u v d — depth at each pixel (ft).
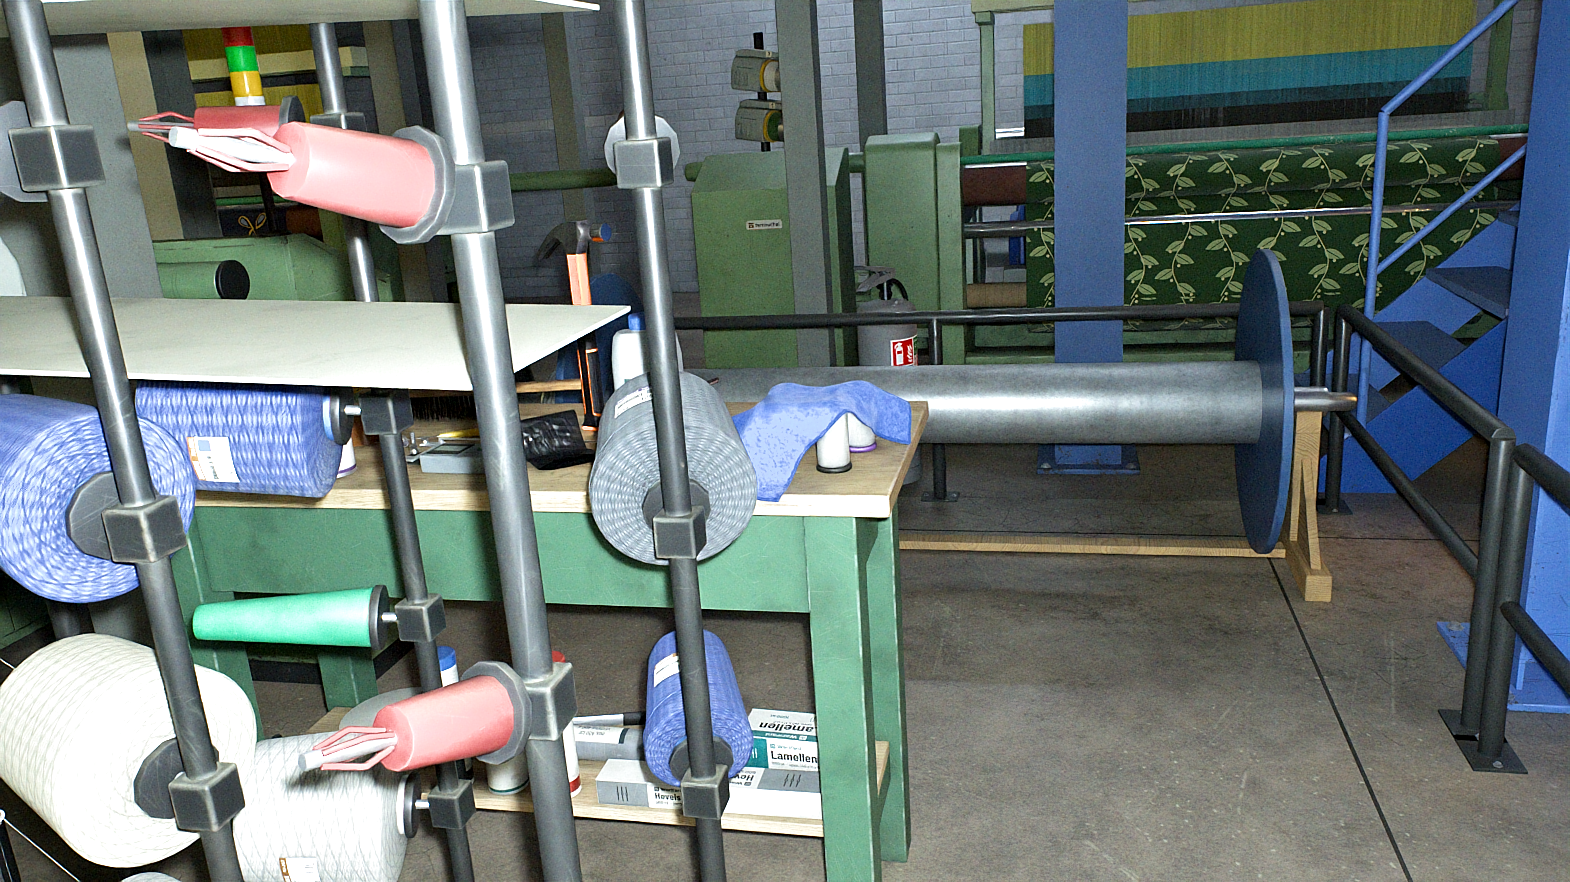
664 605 5.354
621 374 5.043
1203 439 10.020
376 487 5.363
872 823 5.387
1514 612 6.744
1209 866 6.396
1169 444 13.729
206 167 15.321
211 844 2.932
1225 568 10.204
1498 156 14.435
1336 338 10.949
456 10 2.183
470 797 4.118
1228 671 8.454
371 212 2.086
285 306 3.504
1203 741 7.593
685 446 3.502
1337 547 10.477
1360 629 8.938
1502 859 6.286
